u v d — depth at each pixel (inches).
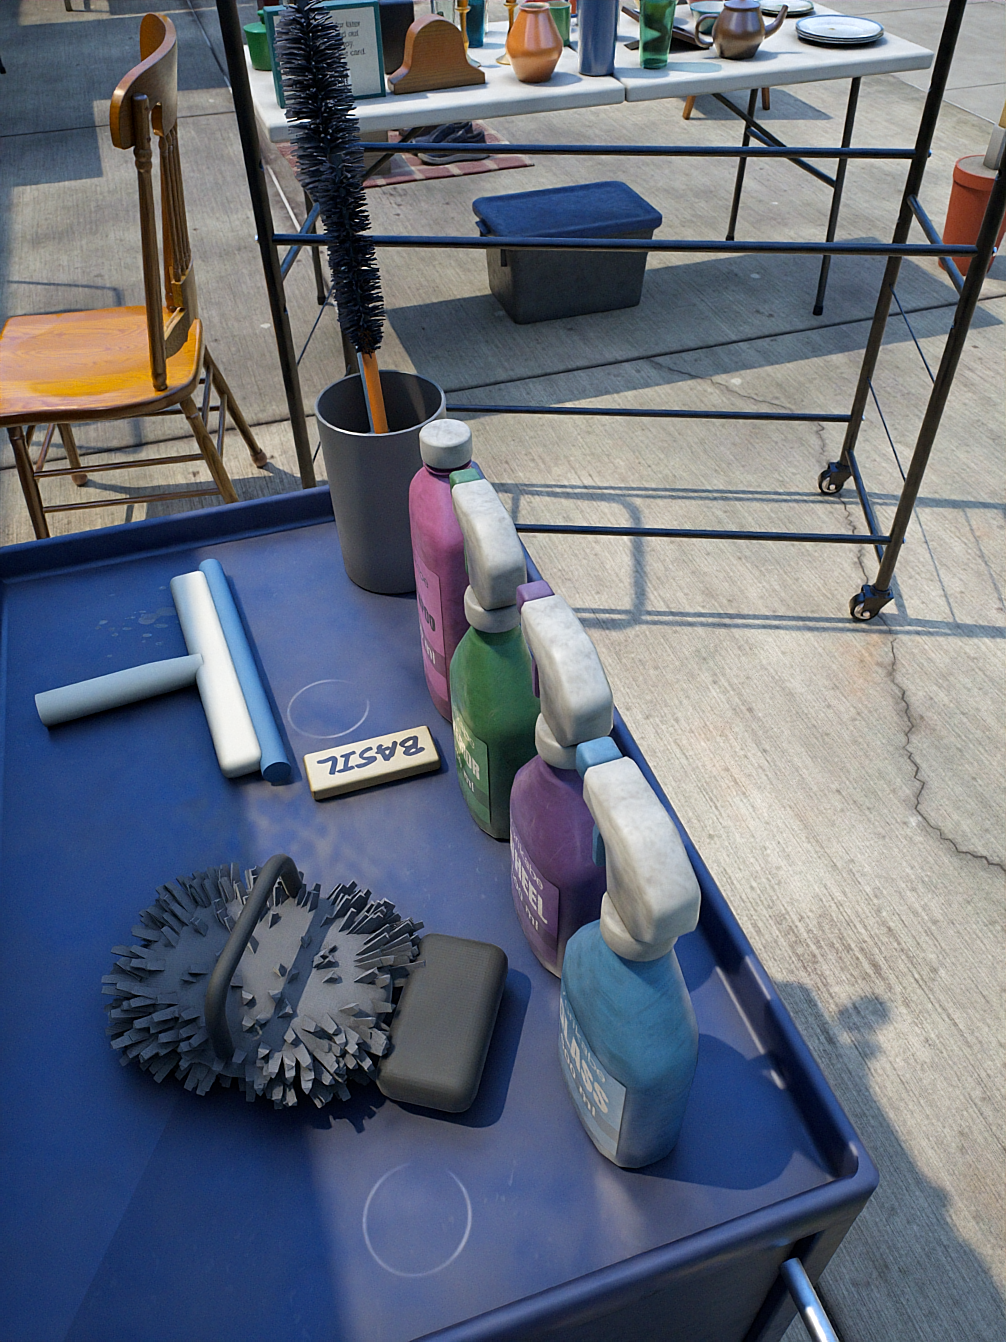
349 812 30.31
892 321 128.49
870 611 86.77
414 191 162.67
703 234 148.98
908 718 79.87
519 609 22.57
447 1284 21.39
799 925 66.82
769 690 82.24
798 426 110.88
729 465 105.58
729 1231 20.86
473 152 82.16
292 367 75.45
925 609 89.11
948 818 72.90
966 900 68.03
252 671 33.51
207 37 234.42
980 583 91.56
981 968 64.46
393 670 34.62
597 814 18.39
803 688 82.36
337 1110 24.01
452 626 29.71
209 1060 23.64
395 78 99.79
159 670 33.19
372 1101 24.16
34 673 34.70
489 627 25.28
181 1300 21.23
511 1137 23.53
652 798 17.96
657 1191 22.66
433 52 98.82
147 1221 22.33
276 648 35.47
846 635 86.82
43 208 159.23
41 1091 24.41
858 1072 59.77
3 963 26.86
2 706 33.56
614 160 172.02
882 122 185.00
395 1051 23.56
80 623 36.52
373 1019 23.84
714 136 180.37
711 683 82.88
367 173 113.34
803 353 122.71
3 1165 23.20
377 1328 20.83
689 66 106.23
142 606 37.15
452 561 28.04
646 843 17.32
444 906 27.96
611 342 125.25
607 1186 22.74
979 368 119.64
